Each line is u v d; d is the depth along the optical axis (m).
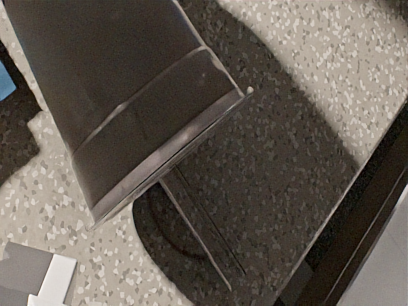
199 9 0.406
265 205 0.409
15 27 0.323
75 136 0.311
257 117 0.414
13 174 0.350
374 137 0.450
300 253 0.415
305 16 0.438
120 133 0.297
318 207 0.425
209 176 0.396
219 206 0.396
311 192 0.424
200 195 0.392
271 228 0.409
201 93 0.302
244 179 0.405
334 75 0.442
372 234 0.464
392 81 0.462
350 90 0.446
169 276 0.378
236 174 0.403
